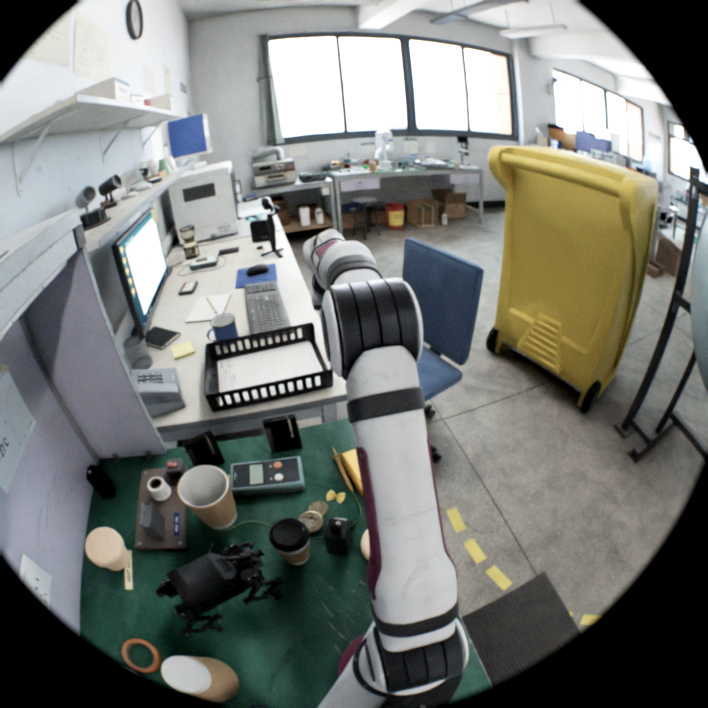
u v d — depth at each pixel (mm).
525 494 1345
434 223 4653
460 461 1587
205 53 3545
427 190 5126
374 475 233
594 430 1551
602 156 3512
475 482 1467
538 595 892
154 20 1729
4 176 523
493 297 2905
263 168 3931
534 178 1543
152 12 1638
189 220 2217
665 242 3097
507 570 1045
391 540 214
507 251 1867
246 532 628
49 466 542
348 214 4616
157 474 740
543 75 4314
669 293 2686
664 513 930
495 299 2873
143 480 721
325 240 501
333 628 441
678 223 5461
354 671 256
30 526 394
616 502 1129
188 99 3476
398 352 251
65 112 543
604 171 1162
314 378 979
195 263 1880
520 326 1949
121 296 1327
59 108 488
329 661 381
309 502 689
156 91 2019
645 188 1051
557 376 1842
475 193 5295
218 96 3898
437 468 1574
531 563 1037
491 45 4077
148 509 594
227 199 2214
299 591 512
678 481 1032
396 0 2562
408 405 239
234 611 469
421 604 188
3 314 297
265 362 1124
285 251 1975
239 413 947
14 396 484
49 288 560
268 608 479
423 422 246
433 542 213
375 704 209
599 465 1350
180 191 2113
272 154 4151
